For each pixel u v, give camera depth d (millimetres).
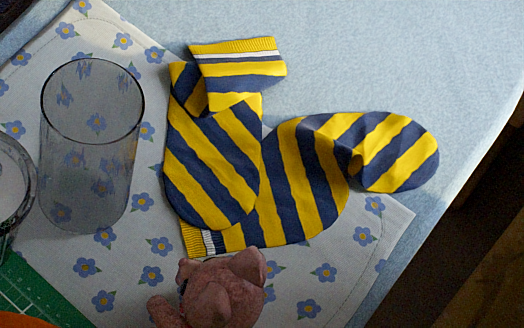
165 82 1079
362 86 1109
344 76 1112
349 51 1126
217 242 1011
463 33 1155
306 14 1138
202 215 1018
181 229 1012
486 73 1137
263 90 1084
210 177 1036
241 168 1044
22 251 984
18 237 990
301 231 1027
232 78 1069
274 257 1015
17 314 954
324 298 1003
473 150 1095
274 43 1115
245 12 1129
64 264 984
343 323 995
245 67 1080
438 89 1120
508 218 2103
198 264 887
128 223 1010
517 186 2136
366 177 1061
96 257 991
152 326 971
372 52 1129
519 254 554
